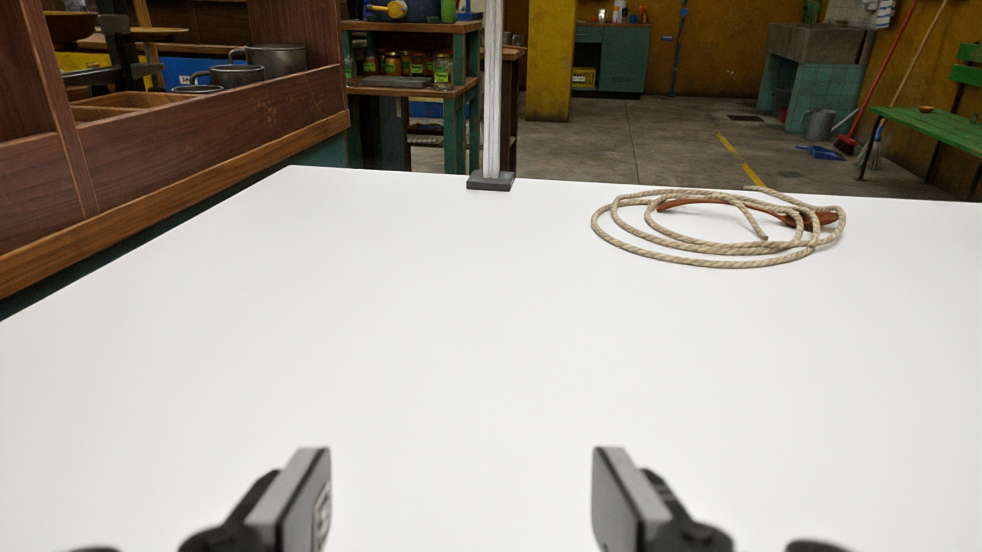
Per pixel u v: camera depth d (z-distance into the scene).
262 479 0.130
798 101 5.184
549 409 0.382
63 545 0.285
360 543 0.287
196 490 0.317
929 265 0.600
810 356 0.444
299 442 0.351
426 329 0.471
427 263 0.586
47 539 0.288
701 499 0.316
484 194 0.793
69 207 0.608
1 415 0.371
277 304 0.505
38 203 0.575
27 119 0.589
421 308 0.502
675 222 0.704
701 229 0.684
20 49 0.560
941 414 0.385
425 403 0.386
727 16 6.808
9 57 0.565
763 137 5.149
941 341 0.467
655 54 7.093
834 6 5.800
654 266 0.588
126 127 0.672
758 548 0.289
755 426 0.370
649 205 0.734
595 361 0.433
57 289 0.614
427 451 0.345
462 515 0.303
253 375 0.411
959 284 0.561
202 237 0.639
